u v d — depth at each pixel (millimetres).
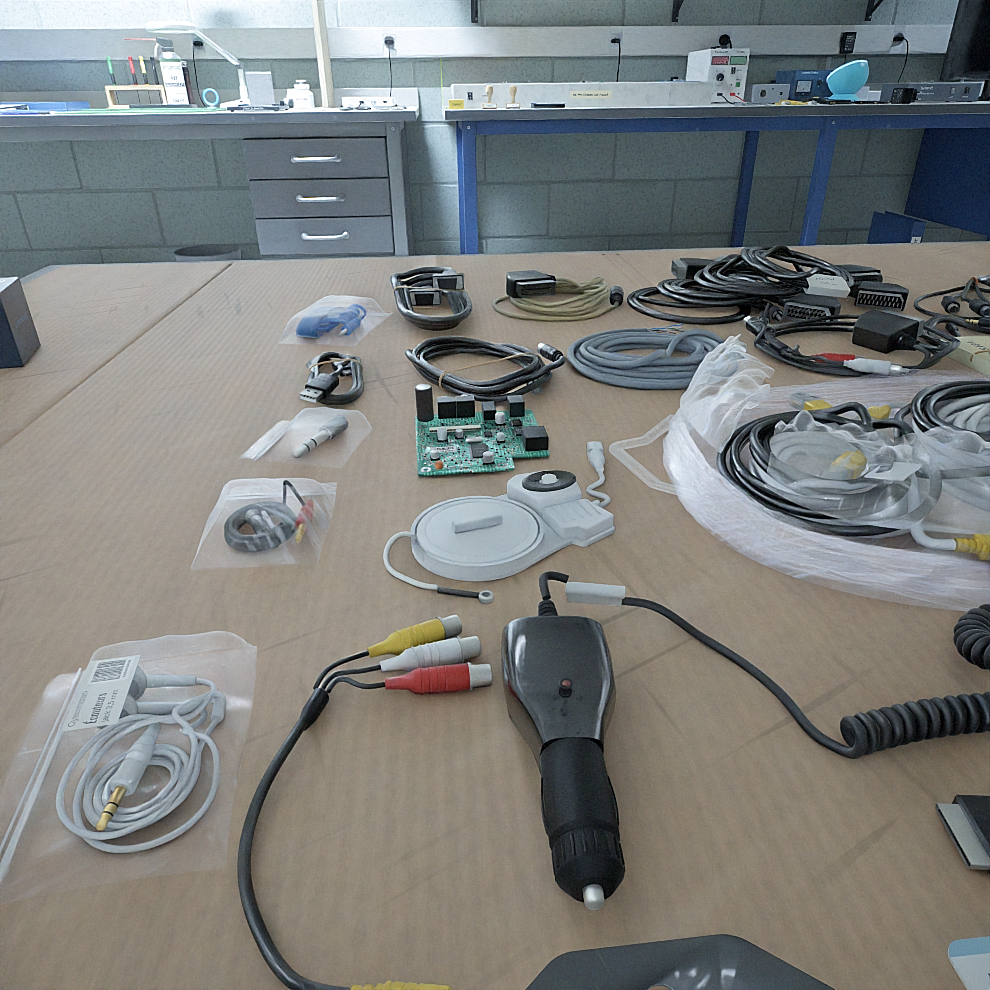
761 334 631
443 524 367
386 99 2443
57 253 2865
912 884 210
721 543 367
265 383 576
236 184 2798
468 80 2693
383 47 2581
